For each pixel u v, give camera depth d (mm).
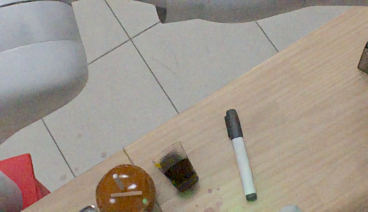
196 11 557
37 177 1993
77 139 2021
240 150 1041
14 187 1129
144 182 987
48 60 500
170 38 2103
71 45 518
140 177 989
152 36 2110
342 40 1104
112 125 2026
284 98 1080
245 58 2062
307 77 1088
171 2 543
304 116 1068
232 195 1037
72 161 2000
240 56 2066
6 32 497
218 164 1054
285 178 1039
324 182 1032
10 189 1101
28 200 1159
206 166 1055
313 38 1109
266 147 1057
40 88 497
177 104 2031
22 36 498
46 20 508
